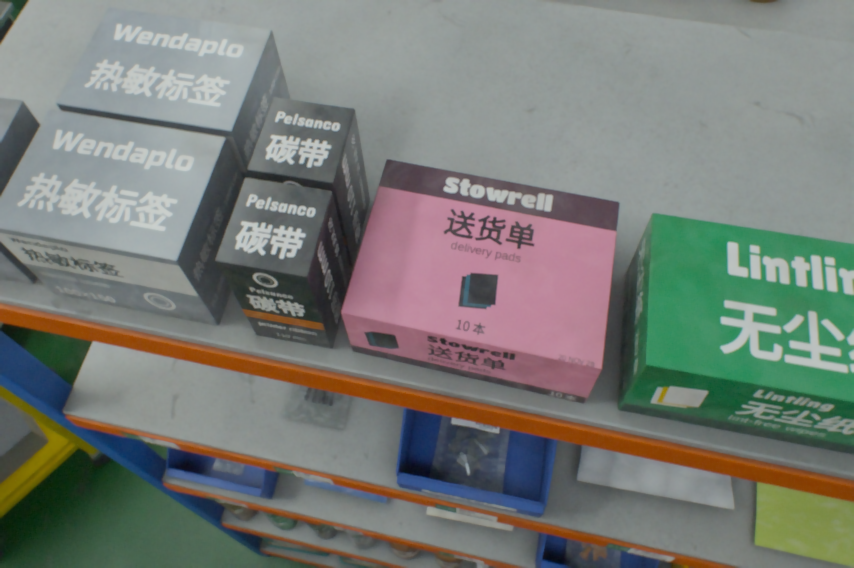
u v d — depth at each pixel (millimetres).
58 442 2039
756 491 884
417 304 514
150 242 504
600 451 881
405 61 722
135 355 996
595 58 716
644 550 870
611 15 743
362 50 731
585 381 511
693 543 858
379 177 655
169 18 610
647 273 505
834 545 841
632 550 883
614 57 716
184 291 541
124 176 532
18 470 2005
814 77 695
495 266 527
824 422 485
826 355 465
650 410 531
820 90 687
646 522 871
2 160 556
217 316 582
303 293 495
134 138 549
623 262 605
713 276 495
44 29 760
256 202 502
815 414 477
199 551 2099
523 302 512
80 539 2125
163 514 2152
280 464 931
